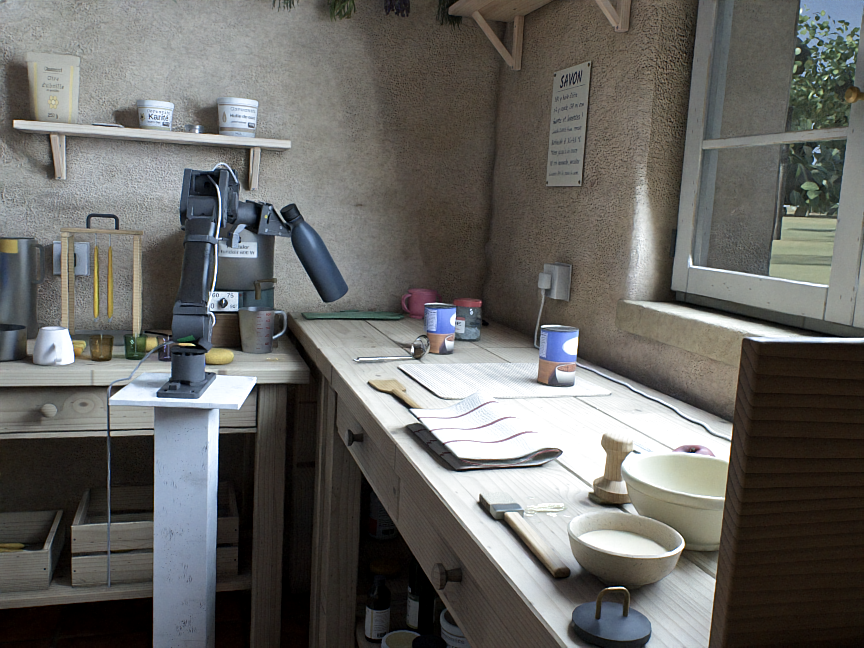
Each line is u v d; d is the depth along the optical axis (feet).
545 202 7.326
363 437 5.153
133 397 4.813
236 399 4.901
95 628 7.448
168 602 5.176
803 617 2.170
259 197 8.008
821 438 2.096
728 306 5.493
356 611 6.982
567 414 4.680
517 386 5.280
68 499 7.969
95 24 7.421
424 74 8.327
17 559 6.526
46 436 6.144
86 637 7.295
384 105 8.243
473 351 6.547
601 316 6.347
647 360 5.773
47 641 7.194
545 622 2.310
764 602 2.125
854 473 2.145
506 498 3.172
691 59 5.861
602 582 2.574
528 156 7.783
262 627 6.817
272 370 6.416
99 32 7.436
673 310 5.496
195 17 7.629
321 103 8.076
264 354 6.998
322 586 6.440
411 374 5.467
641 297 6.020
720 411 4.953
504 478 3.512
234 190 6.461
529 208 7.716
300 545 8.229
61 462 7.900
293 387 8.423
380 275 8.527
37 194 7.458
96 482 7.989
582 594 2.485
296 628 7.642
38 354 6.095
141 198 7.705
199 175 5.618
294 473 8.156
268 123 7.951
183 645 5.225
